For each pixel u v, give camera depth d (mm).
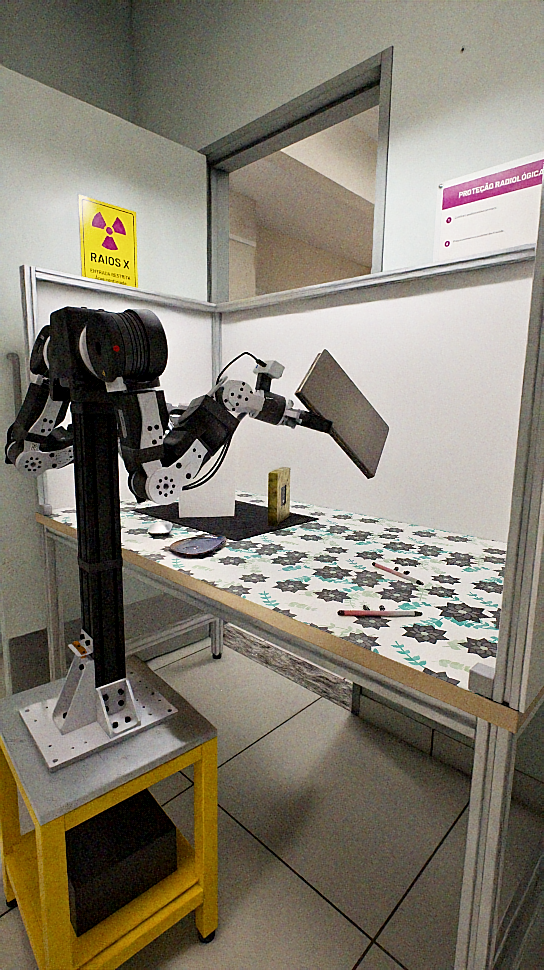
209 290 2104
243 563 1058
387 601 867
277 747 1563
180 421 821
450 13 1277
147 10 2122
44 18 1947
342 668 745
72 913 869
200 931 990
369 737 1617
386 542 1241
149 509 1553
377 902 1081
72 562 1781
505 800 615
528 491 534
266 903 1074
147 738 900
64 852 759
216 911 994
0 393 1549
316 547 1186
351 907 1069
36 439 974
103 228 1703
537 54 1154
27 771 815
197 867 974
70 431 1046
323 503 1656
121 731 896
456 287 1276
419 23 1334
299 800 1355
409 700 669
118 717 934
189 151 1894
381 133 1434
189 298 1977
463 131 1286
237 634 2320
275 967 953
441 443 1348
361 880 1130
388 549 1180
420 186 1379
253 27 1731
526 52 1169
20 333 1567
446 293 1295
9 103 1467
